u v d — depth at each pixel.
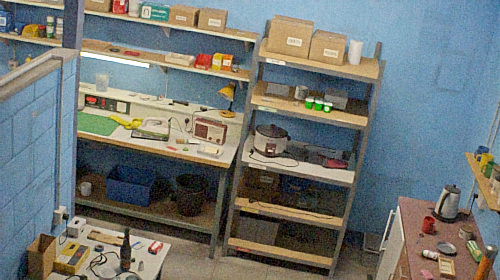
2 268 2.536
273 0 4.544
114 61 4.913
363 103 4.650
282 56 4.177
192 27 4.489
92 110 4.845
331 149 4.878
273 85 4.694
